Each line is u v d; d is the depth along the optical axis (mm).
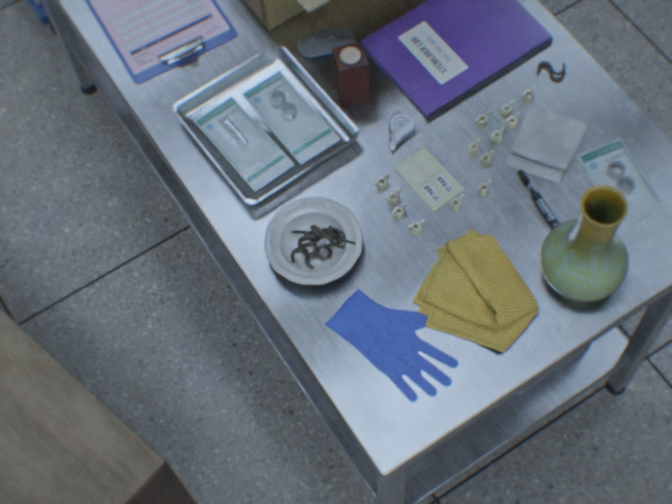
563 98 2017
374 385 1782
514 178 1945
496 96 2025
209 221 1932
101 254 2922
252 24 2123
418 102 2006
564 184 1935
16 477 2195
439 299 1823
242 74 2054
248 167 1973
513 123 1981
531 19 2080
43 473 2196
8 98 3163
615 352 2486
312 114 2019
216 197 1952
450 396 1768
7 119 3130
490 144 1979
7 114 3138
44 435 2232
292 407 2708
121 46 2108
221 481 2632
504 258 1849
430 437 1739
